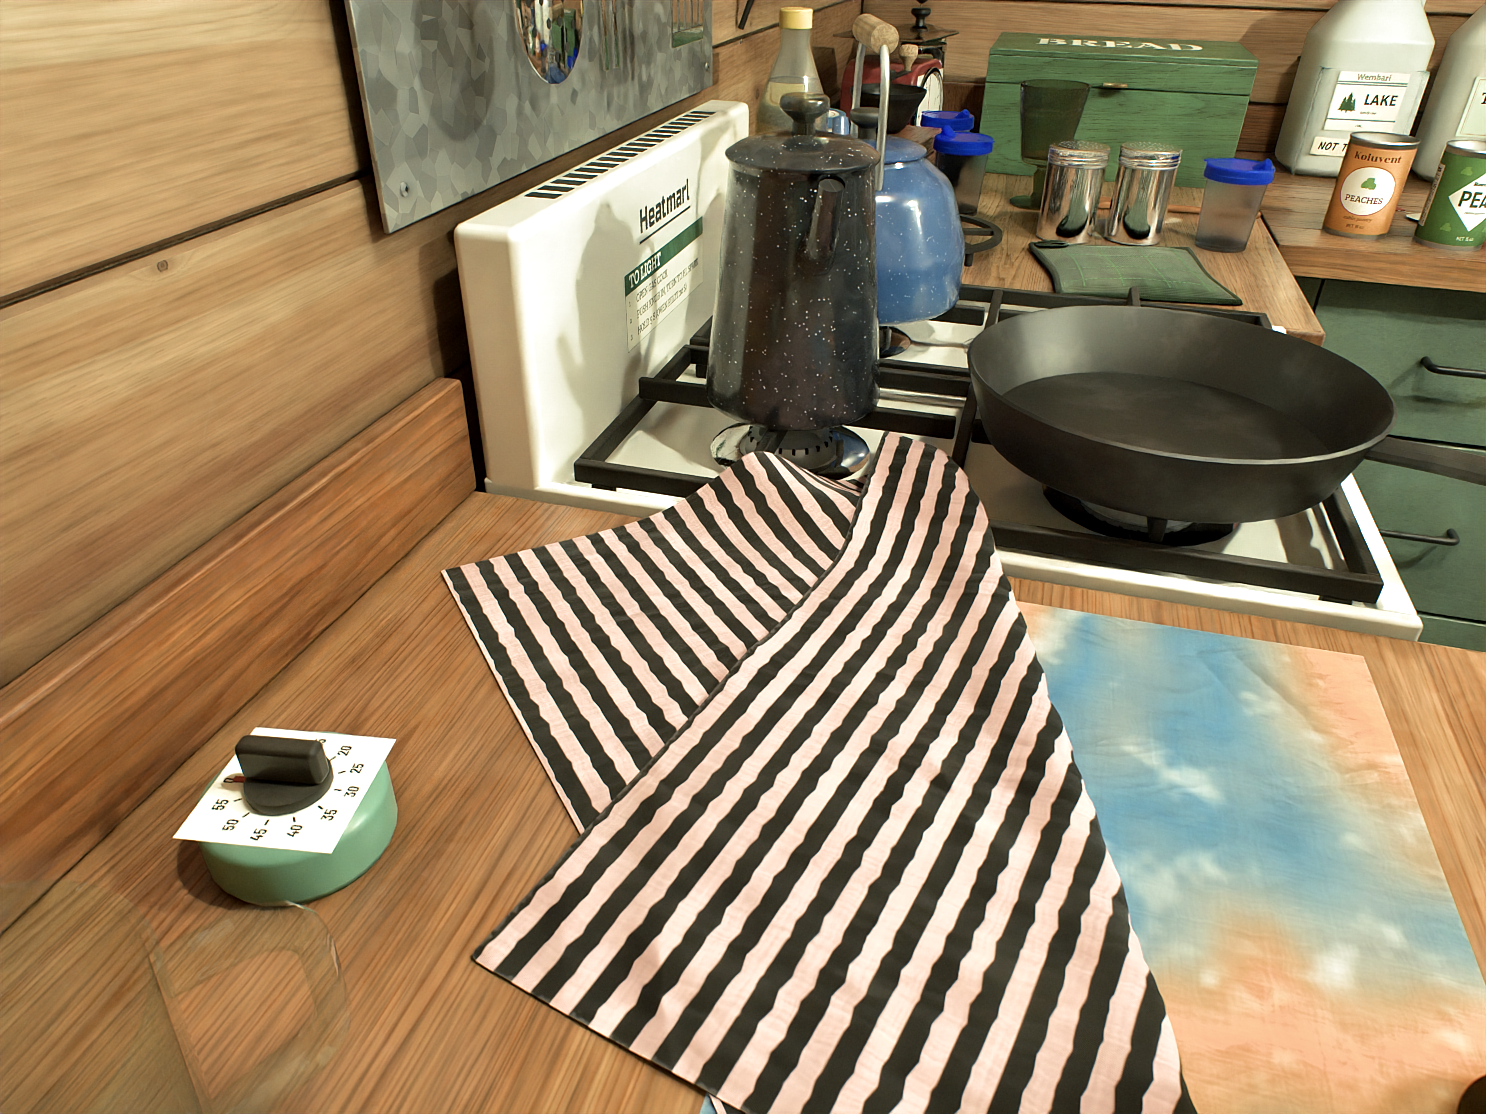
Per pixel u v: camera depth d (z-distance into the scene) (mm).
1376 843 438
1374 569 586
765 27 1251
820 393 681
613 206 724
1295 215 1357
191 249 453
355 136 547
